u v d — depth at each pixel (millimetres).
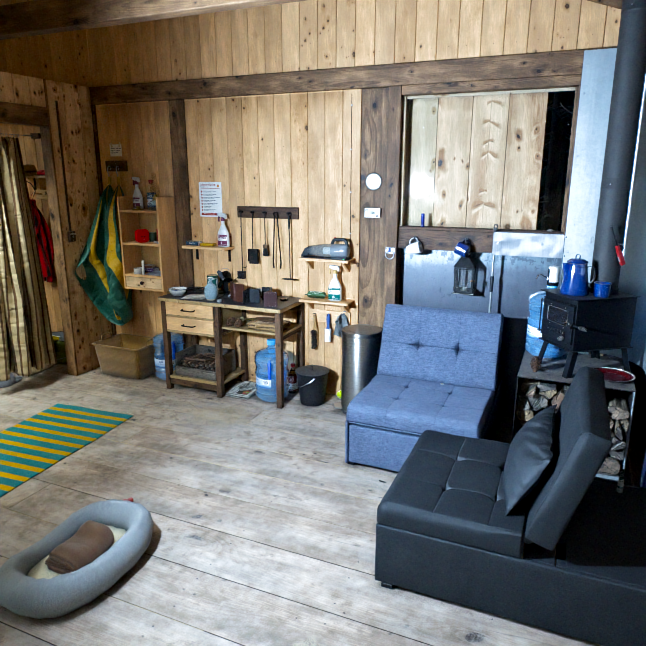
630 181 3140
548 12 3432
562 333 3267
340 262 4169
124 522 2765
